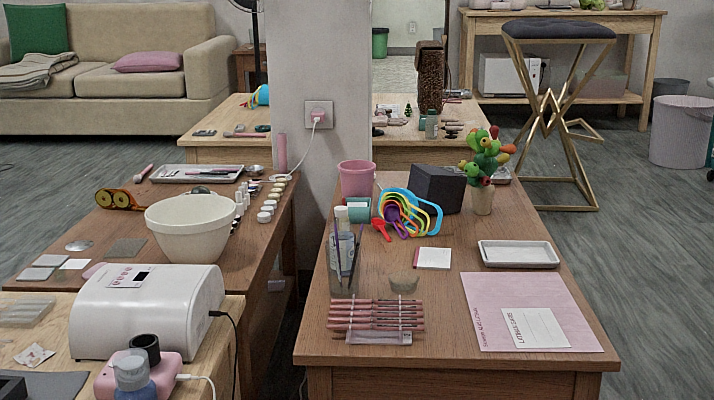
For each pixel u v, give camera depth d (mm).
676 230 2690
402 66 6908
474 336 1120
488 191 1618
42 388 992
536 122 2932
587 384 1088
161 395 942
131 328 1045
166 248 1353
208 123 2621
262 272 1568
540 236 1520
